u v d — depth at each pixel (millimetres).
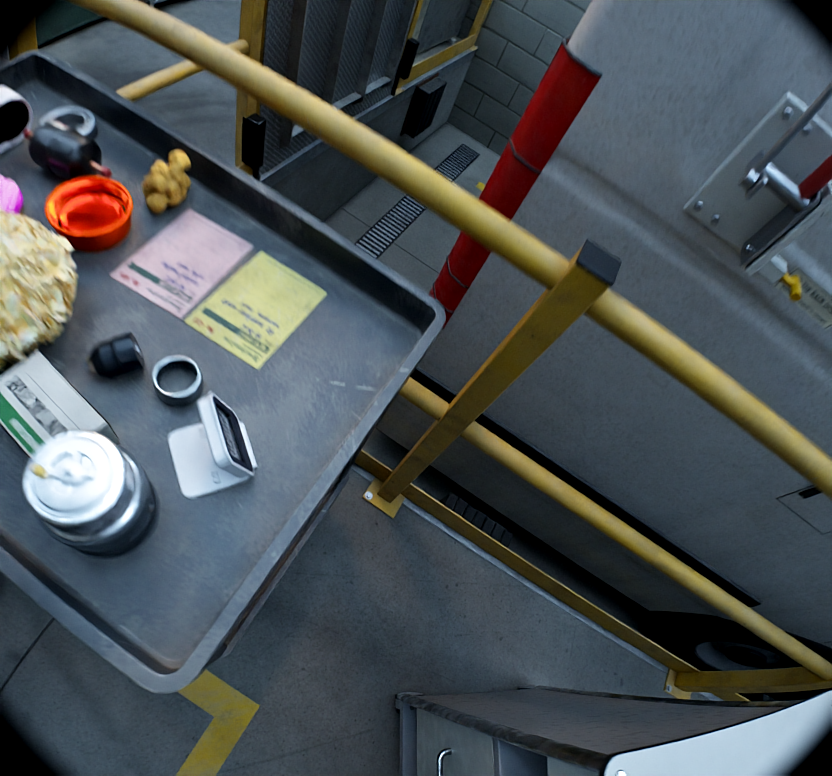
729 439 989
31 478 309
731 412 569
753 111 589
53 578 374
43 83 637
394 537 1319
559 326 605
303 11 1353
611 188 754
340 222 2667
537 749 520
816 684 940
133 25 573
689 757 423
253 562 440
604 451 1223
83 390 460
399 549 1307
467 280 1032
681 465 1119
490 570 1361
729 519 1167
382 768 1036
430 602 1265
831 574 1111
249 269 595
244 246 610
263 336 556
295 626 1133
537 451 1353
